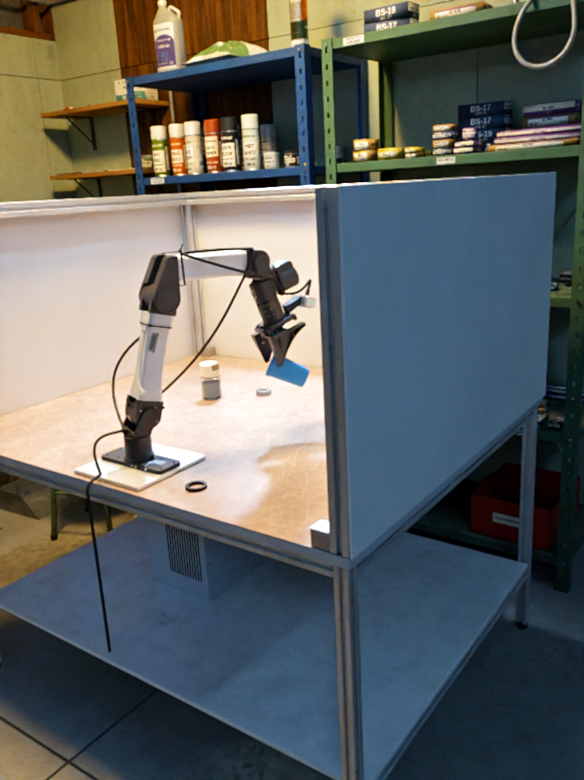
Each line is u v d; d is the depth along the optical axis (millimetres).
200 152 2841
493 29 2176
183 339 2648
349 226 1039
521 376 1787
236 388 2218
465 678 1971
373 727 1505
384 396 1193
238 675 1688
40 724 1889
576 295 2086
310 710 1563
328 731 1501
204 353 2669
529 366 1831
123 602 2017
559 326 2571
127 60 3435
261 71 2705
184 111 3313
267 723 1533
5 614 2400
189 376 2394
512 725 1796
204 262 1516
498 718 1821
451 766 1681
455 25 2096
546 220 1800
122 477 1539
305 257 2337
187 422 1916
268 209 2376
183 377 2385
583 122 1961
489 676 1974
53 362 2195
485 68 2494
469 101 2554
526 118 2351
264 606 1959
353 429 1120
